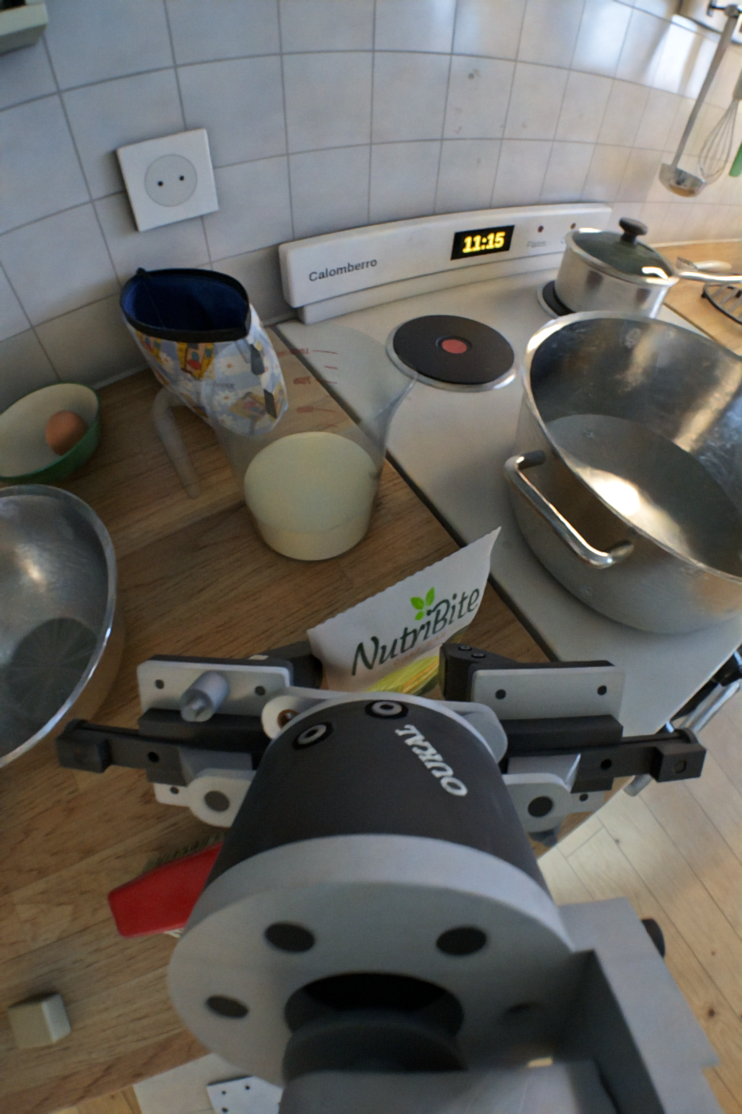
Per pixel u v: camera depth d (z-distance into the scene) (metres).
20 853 0.250
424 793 0.062
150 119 0.301
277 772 0.075
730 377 0.367
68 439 0.392
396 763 0.069
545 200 0.585
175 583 0.361
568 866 0.993
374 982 0.056
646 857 0.994
